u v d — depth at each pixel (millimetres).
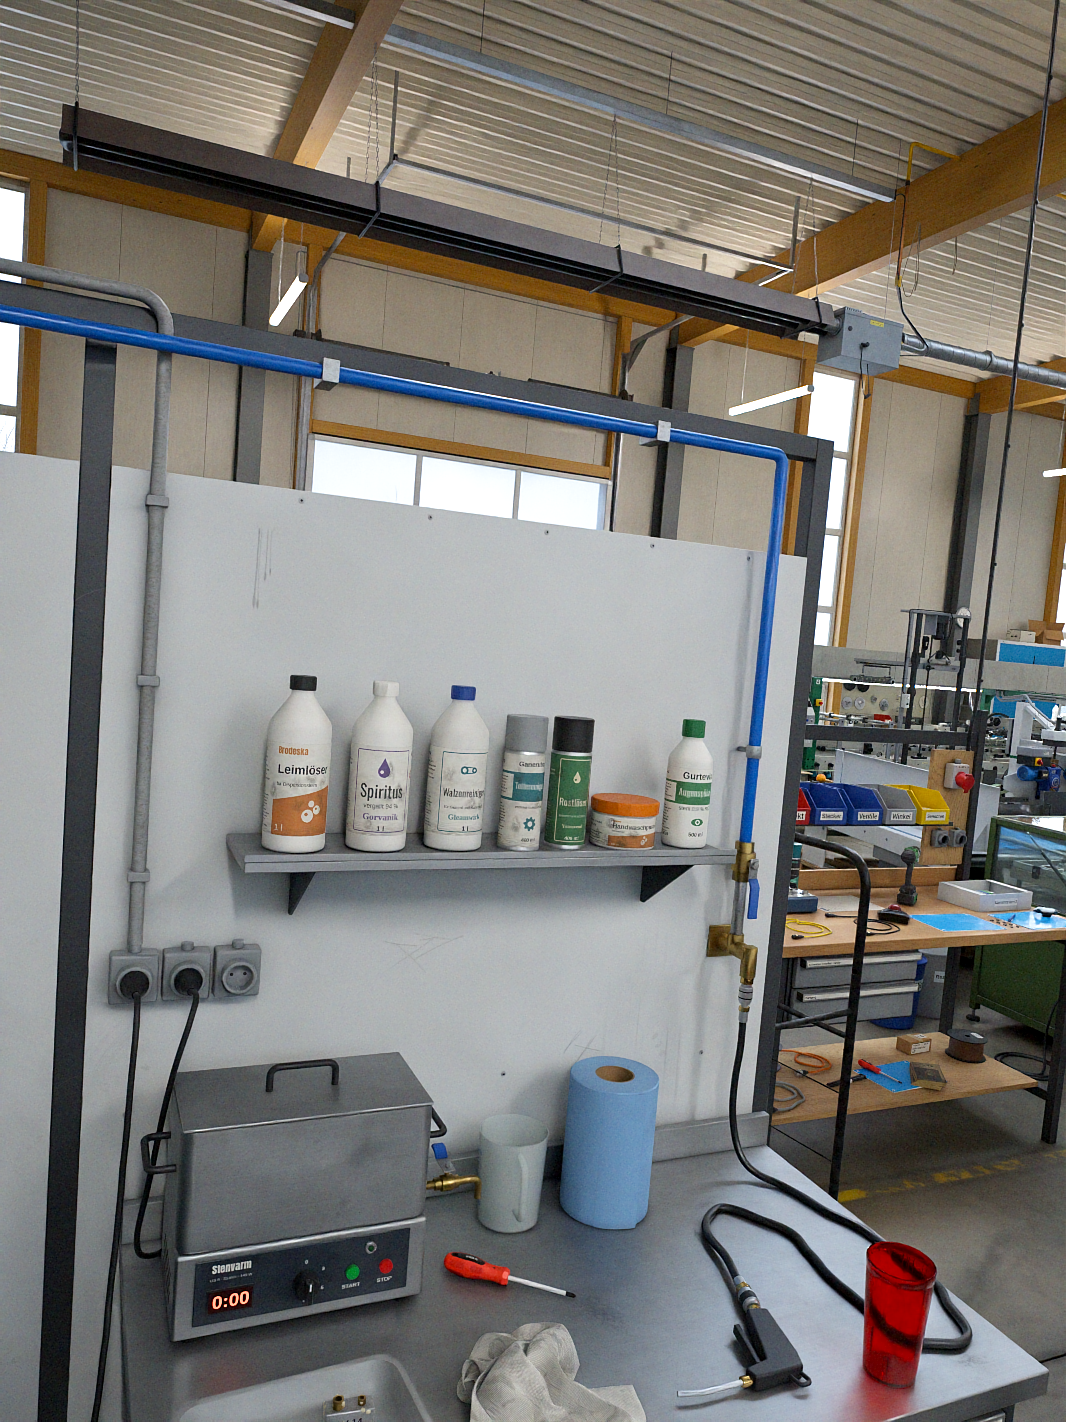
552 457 13658
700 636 1826
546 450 13613
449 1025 1708
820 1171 3672
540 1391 1232
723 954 1913
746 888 1860
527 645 1693
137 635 1449
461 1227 1615
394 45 8413
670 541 1781
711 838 1882
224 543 1484
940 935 3645
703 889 1886
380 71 8893
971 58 8072
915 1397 1320
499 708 1684
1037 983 5063
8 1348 1480
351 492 12451
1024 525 17235
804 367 14986
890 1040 4403
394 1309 1408
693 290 8234
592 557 1724
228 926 1544
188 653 1479
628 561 1752
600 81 8840
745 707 1881
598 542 1726
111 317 1397
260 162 6885
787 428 15116
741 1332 1389
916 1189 3600
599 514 13826
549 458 13491
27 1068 1451
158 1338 1315
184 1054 1537
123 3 8086
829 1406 1291
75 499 1399
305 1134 1332
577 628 1727
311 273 12034
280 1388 1206
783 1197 1784
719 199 10700
